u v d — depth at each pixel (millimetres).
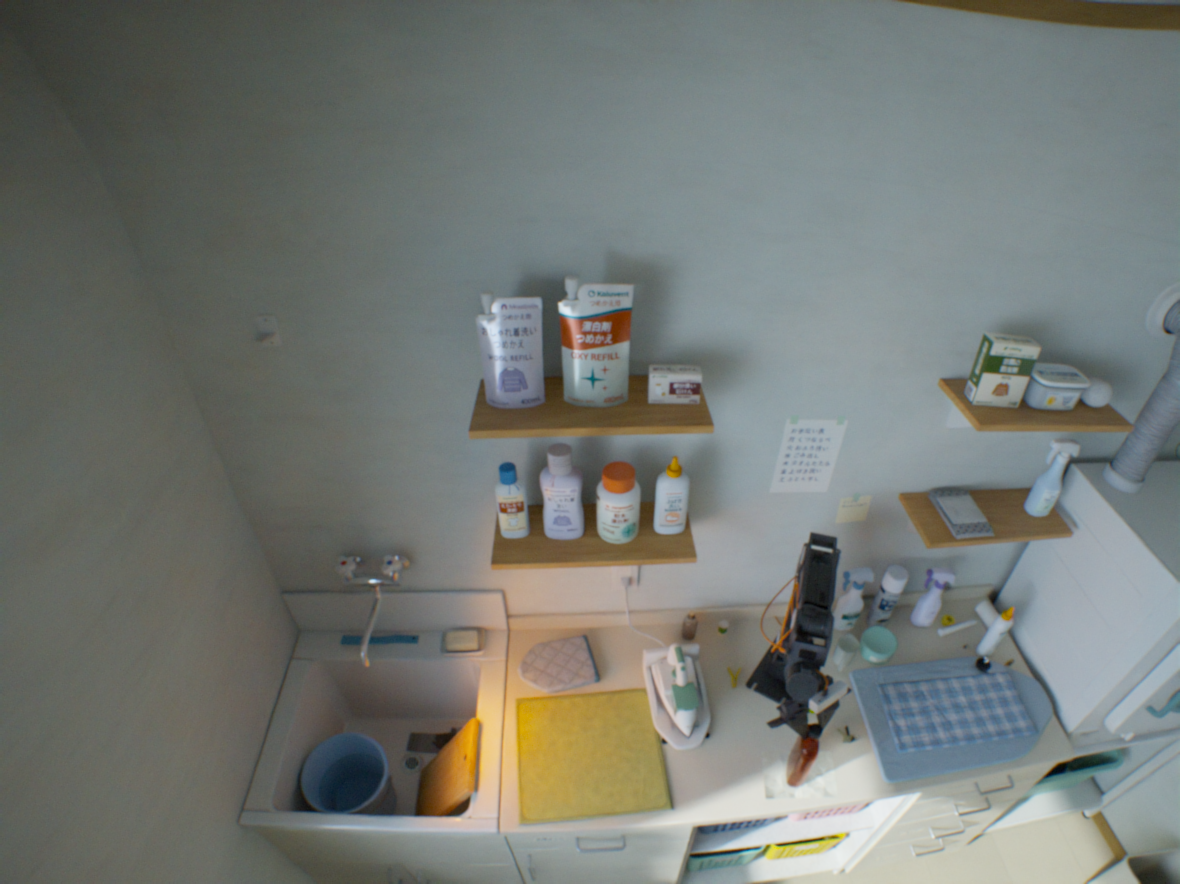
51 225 802
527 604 1674
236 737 1253
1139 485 1389
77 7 761
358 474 1349
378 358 1178
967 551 1727
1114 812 1951
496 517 1415
